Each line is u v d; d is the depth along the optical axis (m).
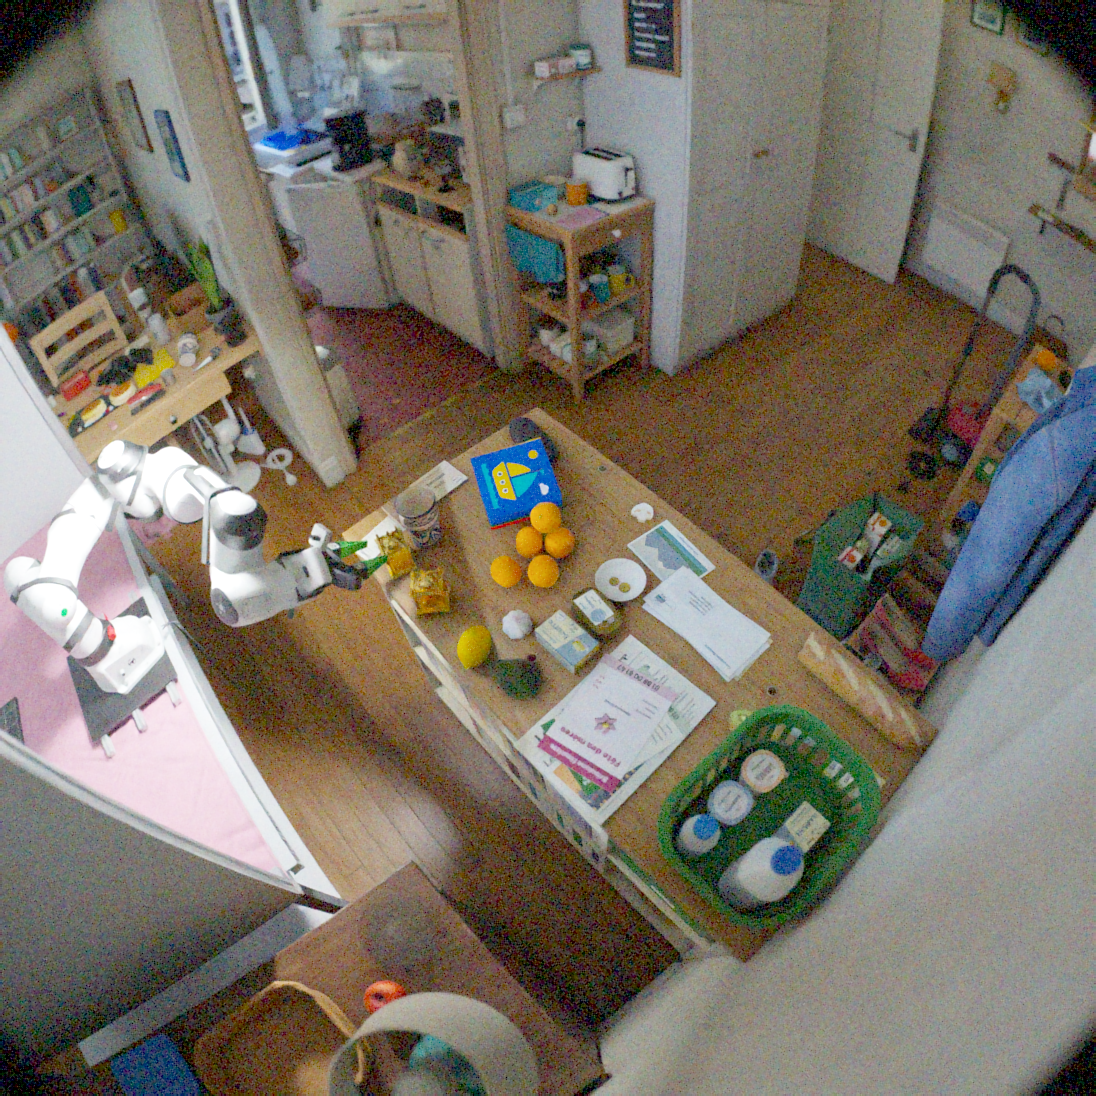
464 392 2.897
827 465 2.515
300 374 2.198
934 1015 0.241
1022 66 1.864
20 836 0.498
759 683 1.112
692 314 2.637
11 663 1.400
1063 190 2.181
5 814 0.469
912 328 3.077
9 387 1.357
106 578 1.545
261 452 2.782
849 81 2.580
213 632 2.257
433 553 1.325
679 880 0.929
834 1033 0.337
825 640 1.147
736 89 1.866
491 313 2.740
